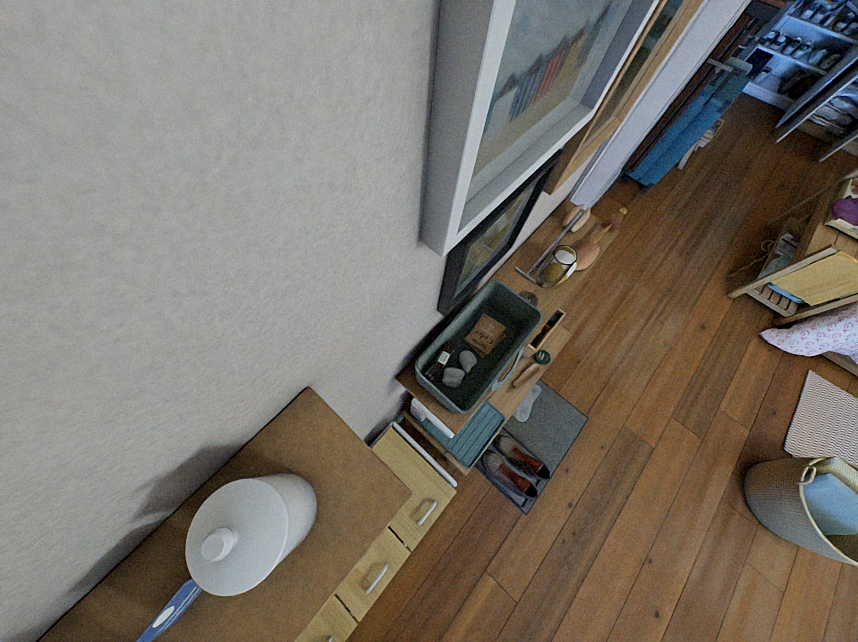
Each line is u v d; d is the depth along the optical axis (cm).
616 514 163.5
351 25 12.5
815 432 183.5
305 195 16.5
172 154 10.8
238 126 11.8
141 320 14.0
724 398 190.3
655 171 237.3
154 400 17.9
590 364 196.0
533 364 145.0
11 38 7.0
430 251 36.7
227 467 31.0
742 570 155.6
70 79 8.0
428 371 73.8
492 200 32.4
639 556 156.4
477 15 14.3
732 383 194.3
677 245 236.4
